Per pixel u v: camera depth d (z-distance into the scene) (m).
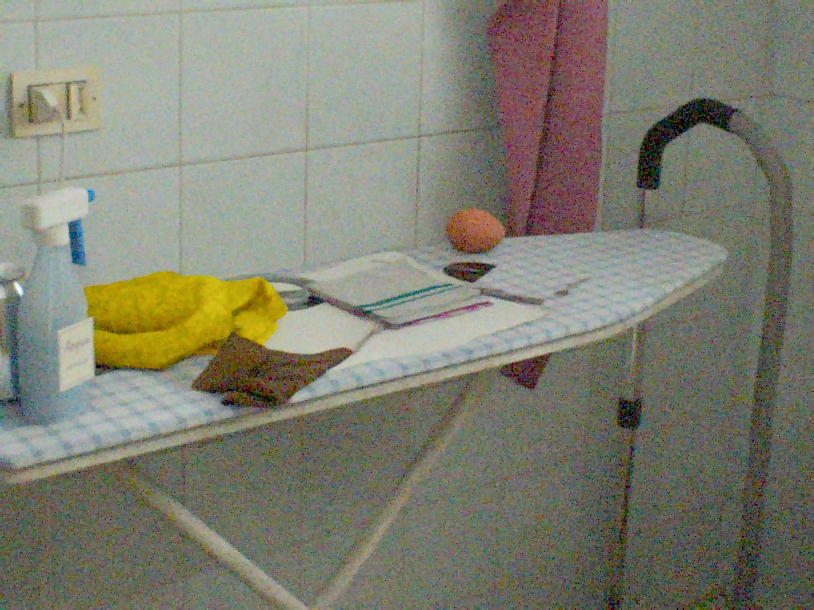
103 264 1.867
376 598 2.296
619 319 1.753
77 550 1.932
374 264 1.919
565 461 2.505
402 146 2.133
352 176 2.088
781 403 2.714
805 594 2.719
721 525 2.838
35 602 1.908
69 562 1.928
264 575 1.684
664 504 2.708
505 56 2.130
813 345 2.639
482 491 2.393
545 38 2.107
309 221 2.057
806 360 2.656
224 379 1.450
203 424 1.405
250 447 2.077
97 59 1.801
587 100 2.143
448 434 1.912
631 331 2.453
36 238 1.335
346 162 2.076
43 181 1.790
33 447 1.308
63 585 1.929
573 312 1.751
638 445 2.621
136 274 1.901
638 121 2.436
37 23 1.741
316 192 2.054
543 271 1.917
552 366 2.433
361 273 1.826
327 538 2.204
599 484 2.576
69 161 1.806
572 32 2.117
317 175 2.049
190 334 1.512
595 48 2.129
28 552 1.885
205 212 1.947
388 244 2.156
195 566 2.060
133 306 1.566
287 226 2.035
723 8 2.512
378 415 2.215
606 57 2.164
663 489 2.695
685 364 2.655
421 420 2.273
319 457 2.160
